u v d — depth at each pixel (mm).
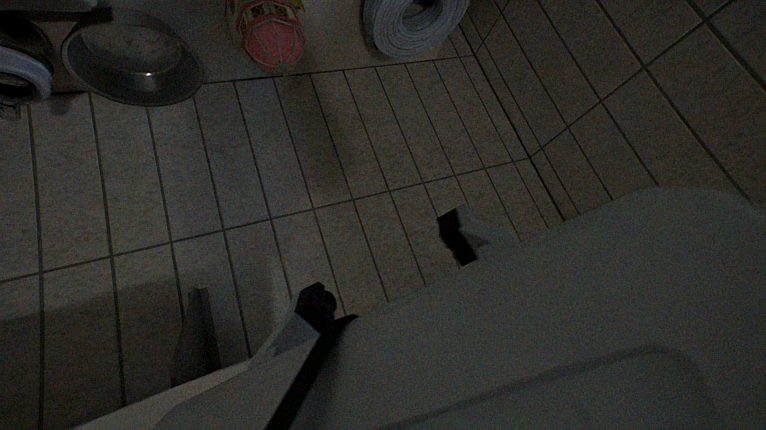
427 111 693
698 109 449
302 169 583
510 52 691
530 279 85
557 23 589
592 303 73
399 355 92
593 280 76
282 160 581
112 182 508
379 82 693
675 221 76
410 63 733
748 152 420
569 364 67
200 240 503
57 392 411
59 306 440
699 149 456
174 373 305
